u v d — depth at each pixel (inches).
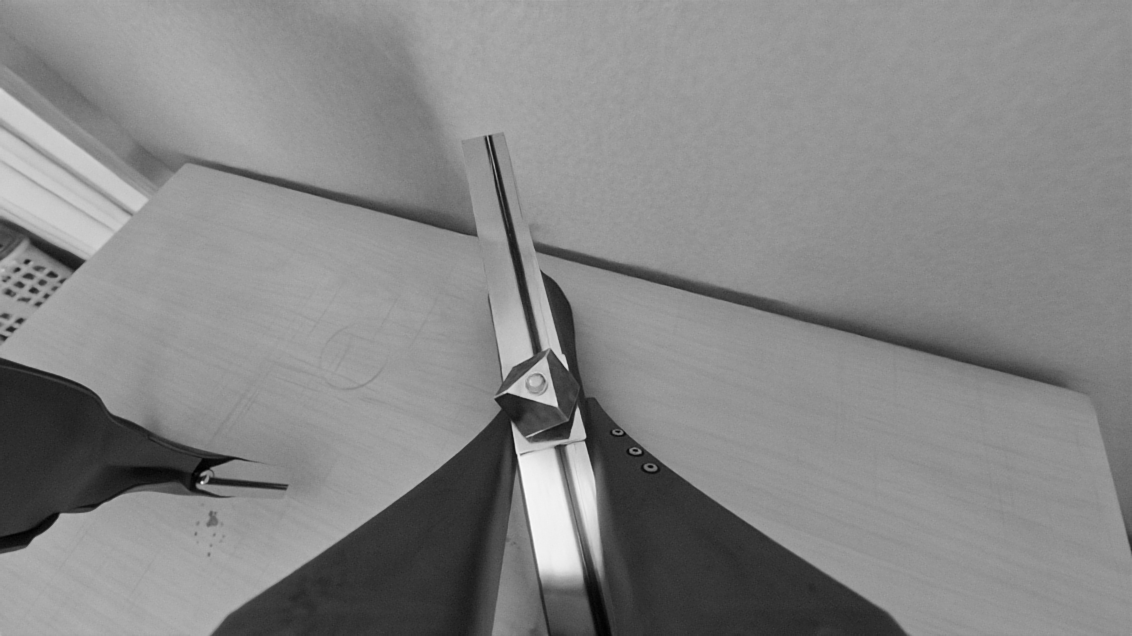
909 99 6.92
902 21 6.08
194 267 14.98
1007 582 9.19
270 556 10.36
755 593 2.10
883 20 6.14
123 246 15.69
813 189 9.06
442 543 2.51
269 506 10.93
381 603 2.07
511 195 5.88
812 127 7.89
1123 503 16.76
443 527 2.66
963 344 11.75
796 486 10.39
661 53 7.66
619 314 13.00
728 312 12.80
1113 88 5.90
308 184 16.85
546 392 3.66
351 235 15.24
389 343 13.02
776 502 10.24
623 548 2.57
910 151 7.65
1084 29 5.49
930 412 11.03
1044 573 9.22
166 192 16.97
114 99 16.19
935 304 10.78
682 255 12.61
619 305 13.16
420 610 2.03
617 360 12.28
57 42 14.08
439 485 3.17
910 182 8.16
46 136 42.57
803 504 10.19
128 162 18.86
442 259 14.45
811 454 10.72
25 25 13.84
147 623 9.83
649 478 3.22
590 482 4.02
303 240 15.27
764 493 10.36
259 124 14.25
